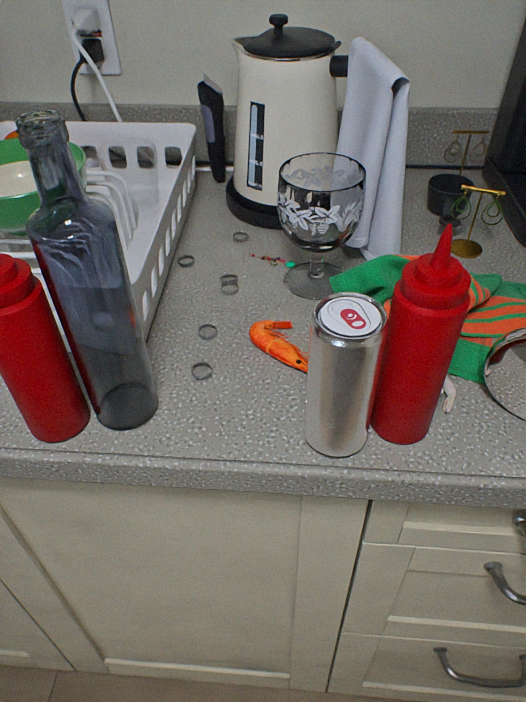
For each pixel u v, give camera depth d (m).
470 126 0.837
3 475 0.502
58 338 0.433
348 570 0.665
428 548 0.610
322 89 0.658
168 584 0.760
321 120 0.680
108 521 0.643
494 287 0.601
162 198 0.817
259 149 0.697
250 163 0.716
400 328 0.397
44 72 0.854
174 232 0.687
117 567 0.733
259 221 0.748
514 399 0.487
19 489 0.606
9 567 0.741
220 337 0.590
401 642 0.821
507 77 0.806
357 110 0.588
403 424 0.458
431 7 0.752
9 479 0.577
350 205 0.549
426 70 0.807
